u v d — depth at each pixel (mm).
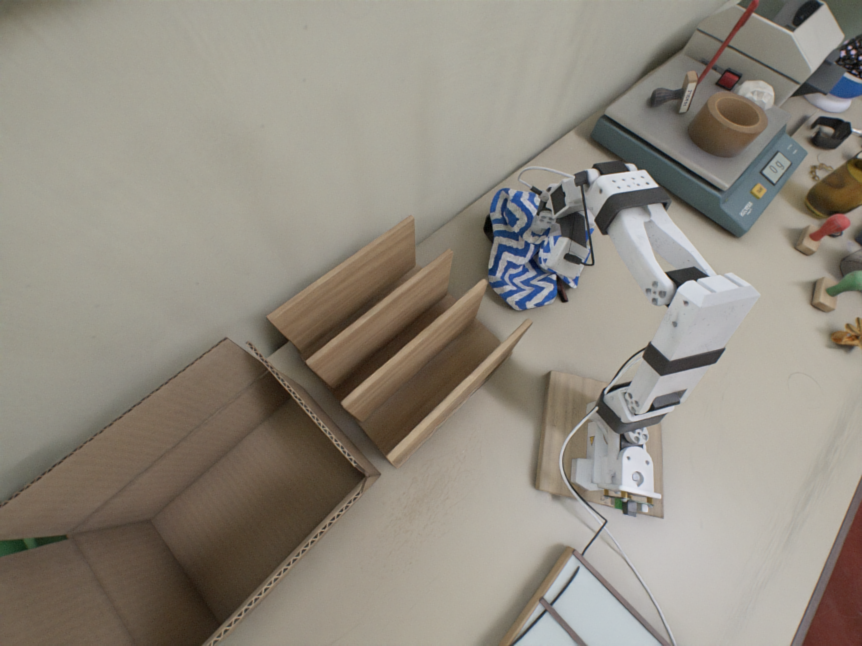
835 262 600
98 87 189
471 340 482
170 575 346
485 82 427
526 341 502
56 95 179
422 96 369
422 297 440
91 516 300
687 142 596
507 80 457
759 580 399
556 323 517
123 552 322
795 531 422
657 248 306
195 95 224
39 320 249
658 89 603
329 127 313
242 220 316
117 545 323
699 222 616
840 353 527
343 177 368
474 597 376
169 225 271
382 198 441
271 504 396
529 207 488
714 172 570
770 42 621
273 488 402
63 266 237
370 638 357
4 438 292
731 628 378
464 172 545
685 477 440
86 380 312
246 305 398
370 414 428
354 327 361
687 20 790
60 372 289
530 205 489
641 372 306
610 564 397
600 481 395
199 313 355
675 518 420
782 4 691
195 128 237
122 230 248
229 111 245
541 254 512
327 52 266
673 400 318
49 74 173
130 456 289
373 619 363
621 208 292
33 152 188
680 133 604
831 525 427
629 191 300
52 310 251
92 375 313
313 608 364
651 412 340
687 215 621
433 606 371
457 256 554
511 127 552
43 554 266
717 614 383
